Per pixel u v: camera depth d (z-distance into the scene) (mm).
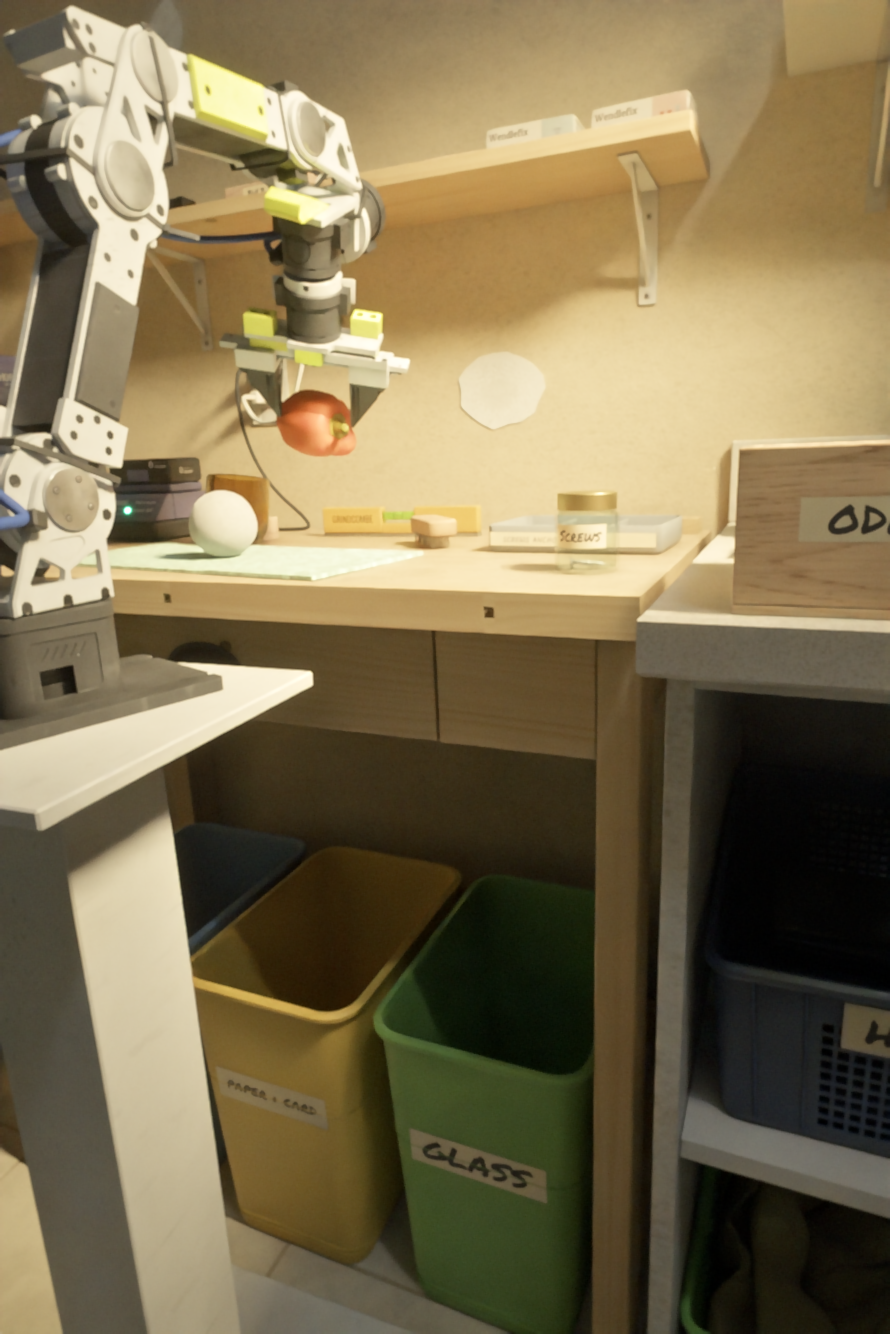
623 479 1077
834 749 1051
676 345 1011
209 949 1043
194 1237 679
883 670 433
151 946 610
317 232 755
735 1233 818
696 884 618
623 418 1058
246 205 1007
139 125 554
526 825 1264
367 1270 1028
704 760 613
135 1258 614
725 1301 792
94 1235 624
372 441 1205
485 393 1119
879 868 924
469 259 1085
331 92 1102
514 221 1050
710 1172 843
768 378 980
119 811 572
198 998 987
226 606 746
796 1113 615
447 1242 941
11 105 1308
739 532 458
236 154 710
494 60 1012
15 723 509
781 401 981
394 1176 1089
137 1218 612
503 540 876
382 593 678
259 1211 1070
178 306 1279
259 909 1138
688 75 936
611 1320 829
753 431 1001
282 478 1282
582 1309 971
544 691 686
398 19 1045
